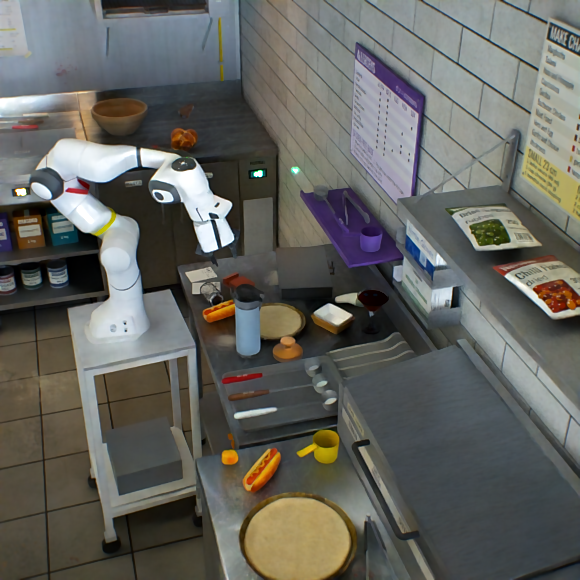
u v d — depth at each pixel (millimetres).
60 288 4517
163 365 4248
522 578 1832
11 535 3353
